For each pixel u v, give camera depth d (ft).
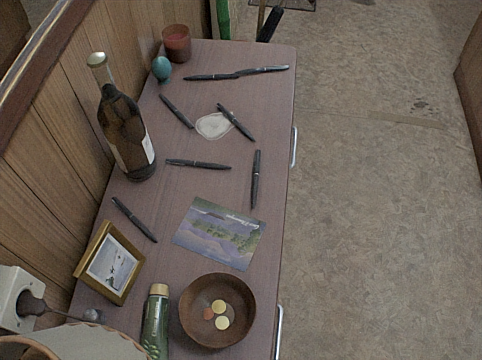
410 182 5.601
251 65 3.116
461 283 4.768
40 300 1.507
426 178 5.639
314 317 4.593
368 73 6.820
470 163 5.791
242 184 2.524
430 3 8.210
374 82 6.698
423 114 6.318
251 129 2.761
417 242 5.096
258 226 2.364
